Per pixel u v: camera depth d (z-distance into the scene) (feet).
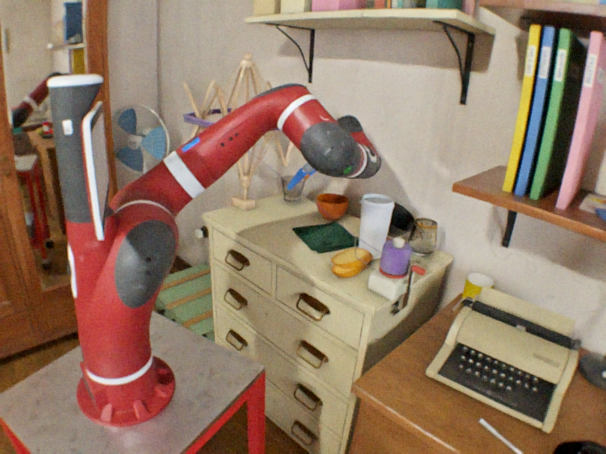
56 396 2.314
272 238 3.961
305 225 4.310
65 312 5.837
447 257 3.755
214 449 4.626
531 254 3.277
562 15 1.891
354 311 3.165
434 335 3.191
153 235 2.046
